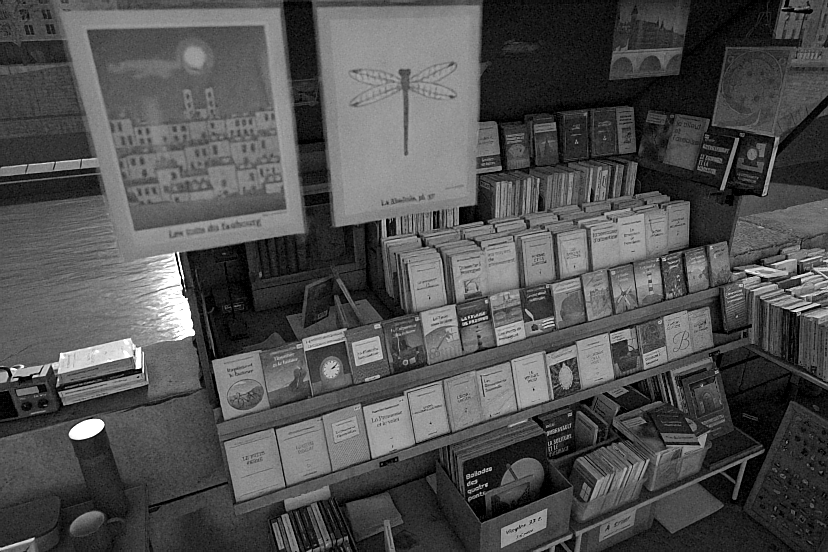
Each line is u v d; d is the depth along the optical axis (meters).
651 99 2.446
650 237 2.226
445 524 1.916
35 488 1.548
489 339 1.831
